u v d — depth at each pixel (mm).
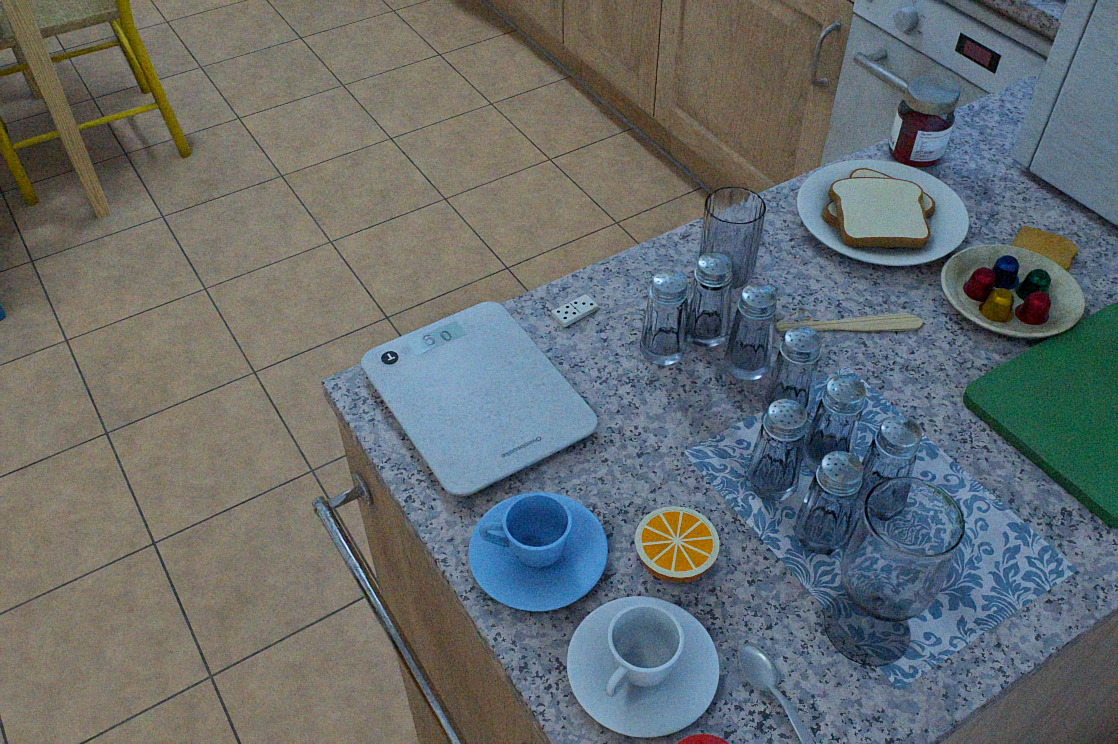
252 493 2101
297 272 2559
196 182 2809
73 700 1802
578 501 972
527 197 2760
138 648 1868
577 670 840
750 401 1057
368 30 3358
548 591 894
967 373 1082
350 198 2760
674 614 875
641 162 2865
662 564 884
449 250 2614
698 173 2781
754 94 2340
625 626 840
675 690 834
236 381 2311
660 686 838
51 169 2850
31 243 2637
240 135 2959
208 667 1842
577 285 1177
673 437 1025
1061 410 1027
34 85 3057
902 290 1169
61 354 2370
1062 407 1030
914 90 1270
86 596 1942
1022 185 1300
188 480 2124
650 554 891
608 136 2950
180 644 1873
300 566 1983
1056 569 920
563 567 914
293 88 3125
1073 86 1197
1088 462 983
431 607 1062
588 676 839
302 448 2180
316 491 2104
